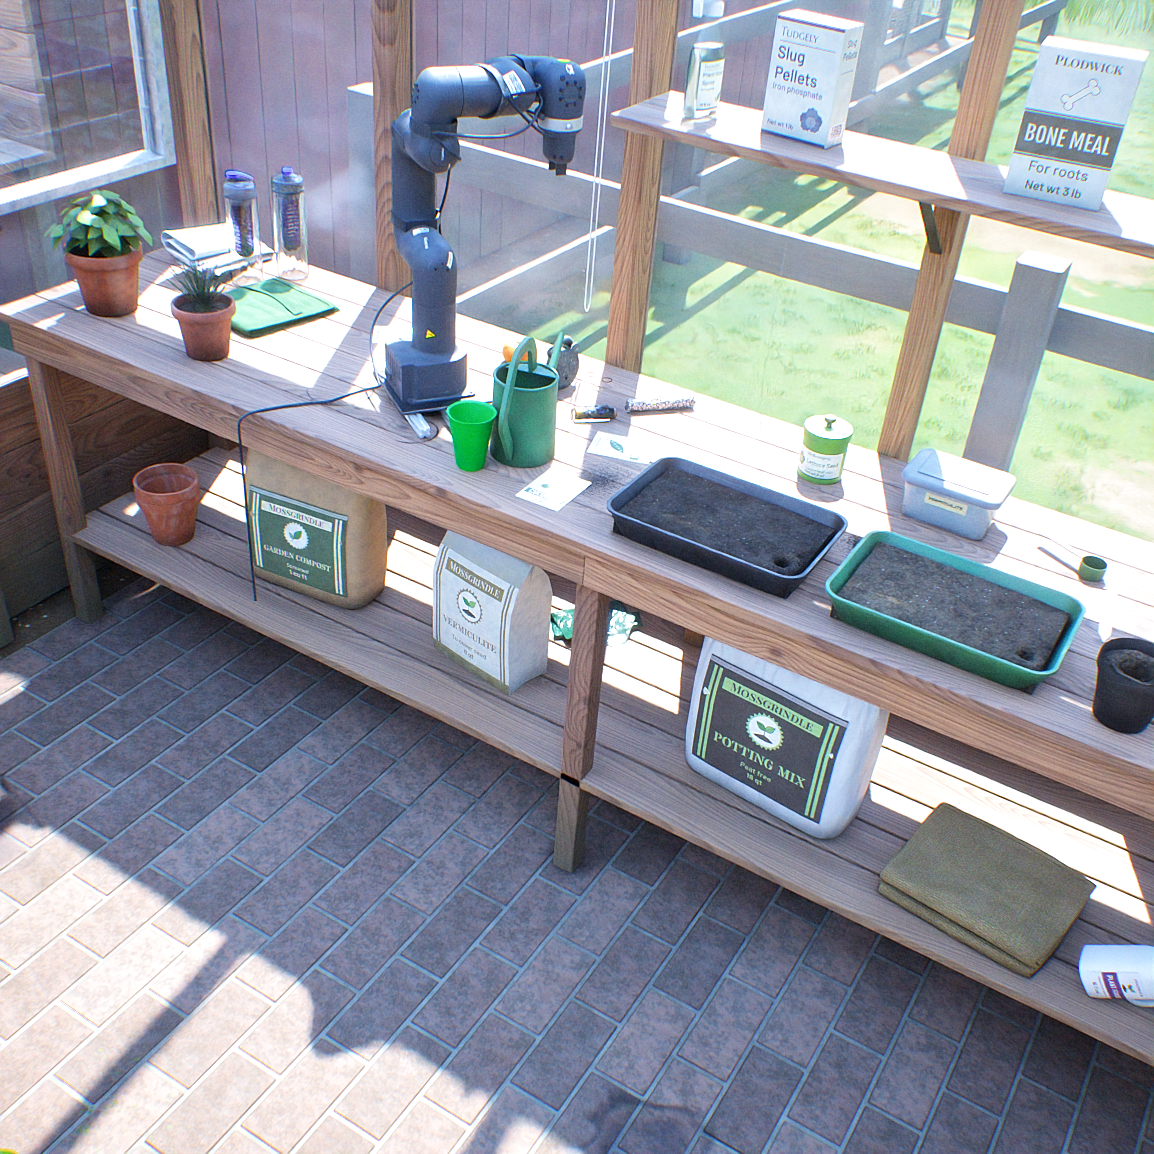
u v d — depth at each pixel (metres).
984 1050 2.245
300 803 2.609
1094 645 1.908
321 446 2.253
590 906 2.445
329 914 2.386
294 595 2.762
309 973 2.276
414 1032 2.190
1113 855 2.303
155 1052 2.124
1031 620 1.876
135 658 2.946
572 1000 2.270
